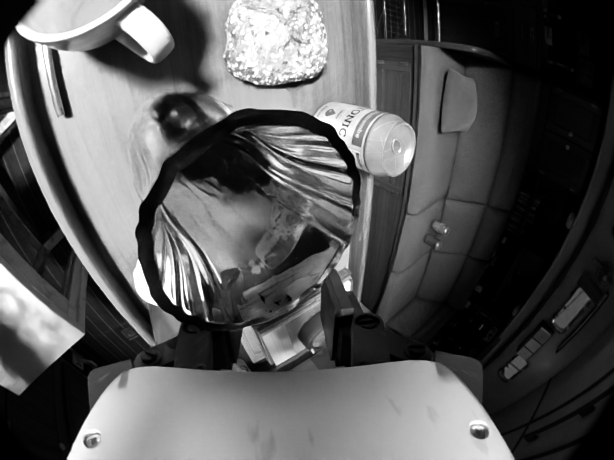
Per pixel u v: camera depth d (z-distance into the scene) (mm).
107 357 1057
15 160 458
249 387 53
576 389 651
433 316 1894
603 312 710
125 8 69
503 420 1392
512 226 1526
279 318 405
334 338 100
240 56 186
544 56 660
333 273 124
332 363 2125
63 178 160
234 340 104
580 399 542
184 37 165
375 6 936
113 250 223
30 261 628
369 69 262
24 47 70
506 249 1972
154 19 84
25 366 218
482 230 1441
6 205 417
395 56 975
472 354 2266
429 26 1165
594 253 795
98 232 205
